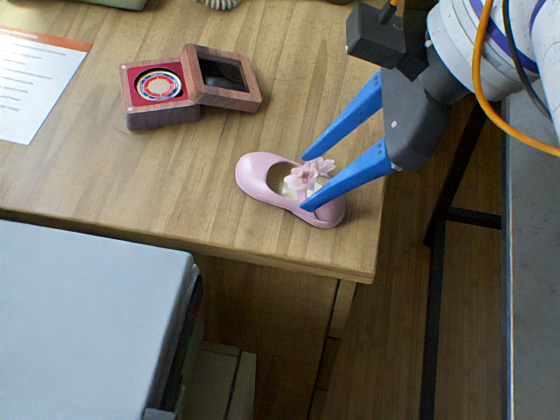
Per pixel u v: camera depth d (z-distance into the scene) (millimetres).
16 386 569
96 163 756
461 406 1380
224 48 879
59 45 868
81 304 616
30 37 874
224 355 778
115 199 728
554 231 852
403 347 1452
